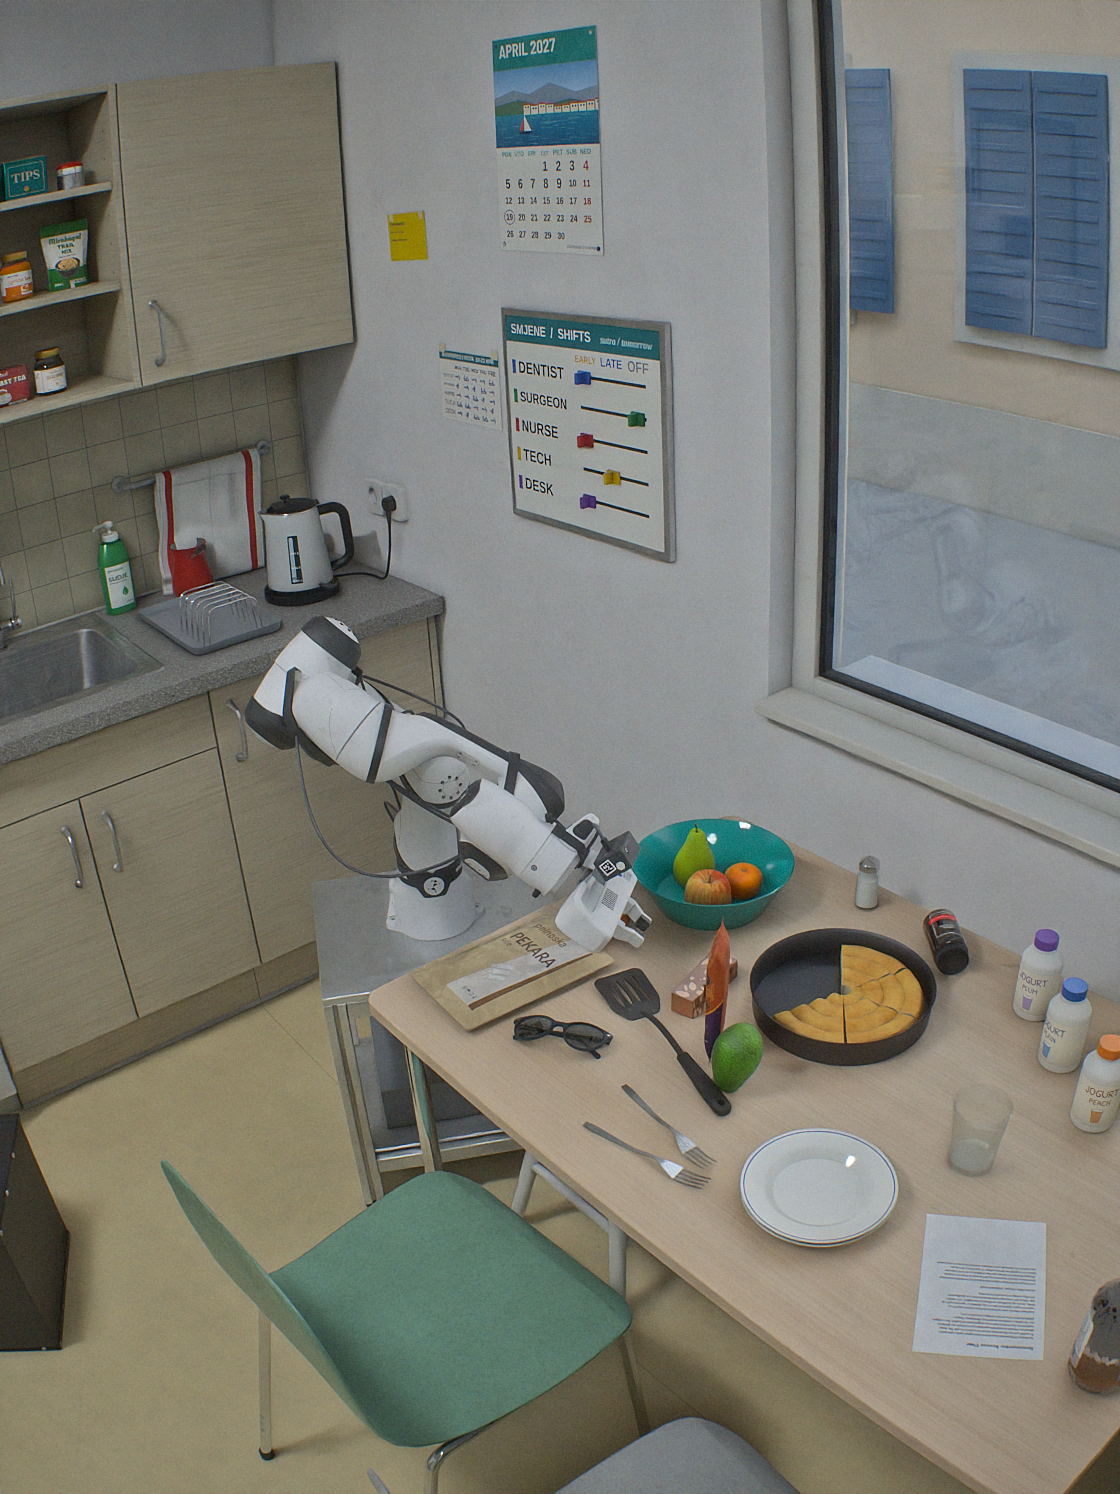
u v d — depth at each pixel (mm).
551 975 1791
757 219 1778
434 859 2203
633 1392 1677
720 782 2286
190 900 2684
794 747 2103
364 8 2345
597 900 1722
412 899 2245
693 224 1881
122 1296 2130
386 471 2866
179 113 2297
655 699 2358
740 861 2056
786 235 1797
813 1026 1648
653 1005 1748
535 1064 1652
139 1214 2334
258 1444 1836
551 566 2480
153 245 2378
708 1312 2093
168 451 2895
